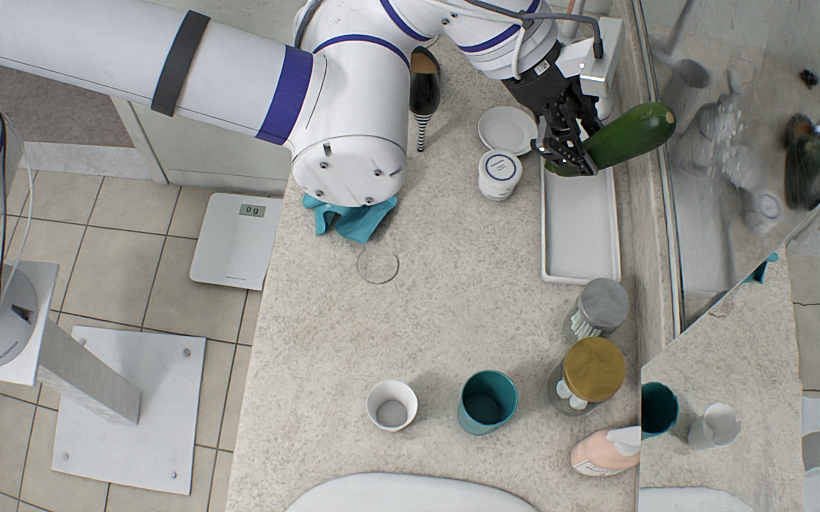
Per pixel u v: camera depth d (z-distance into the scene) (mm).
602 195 981
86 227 1890
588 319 784
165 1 1271
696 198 743
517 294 904
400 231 945
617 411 827
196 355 1705
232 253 1839
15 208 1915
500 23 556
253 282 1799
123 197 1945
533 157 1014
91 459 1544
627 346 871
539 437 810
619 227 960
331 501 749
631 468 789
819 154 461
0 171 880
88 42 436
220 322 1767
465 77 1087
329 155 512
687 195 773
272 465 782
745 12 608
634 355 865
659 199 869
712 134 703
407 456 795
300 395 828
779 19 530
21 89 2166
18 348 965
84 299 1777
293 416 814
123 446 1570
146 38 454
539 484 780
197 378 1675
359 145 505
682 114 806
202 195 1956
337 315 882
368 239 937
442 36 1132
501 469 790
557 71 612
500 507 751
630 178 983
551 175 994
